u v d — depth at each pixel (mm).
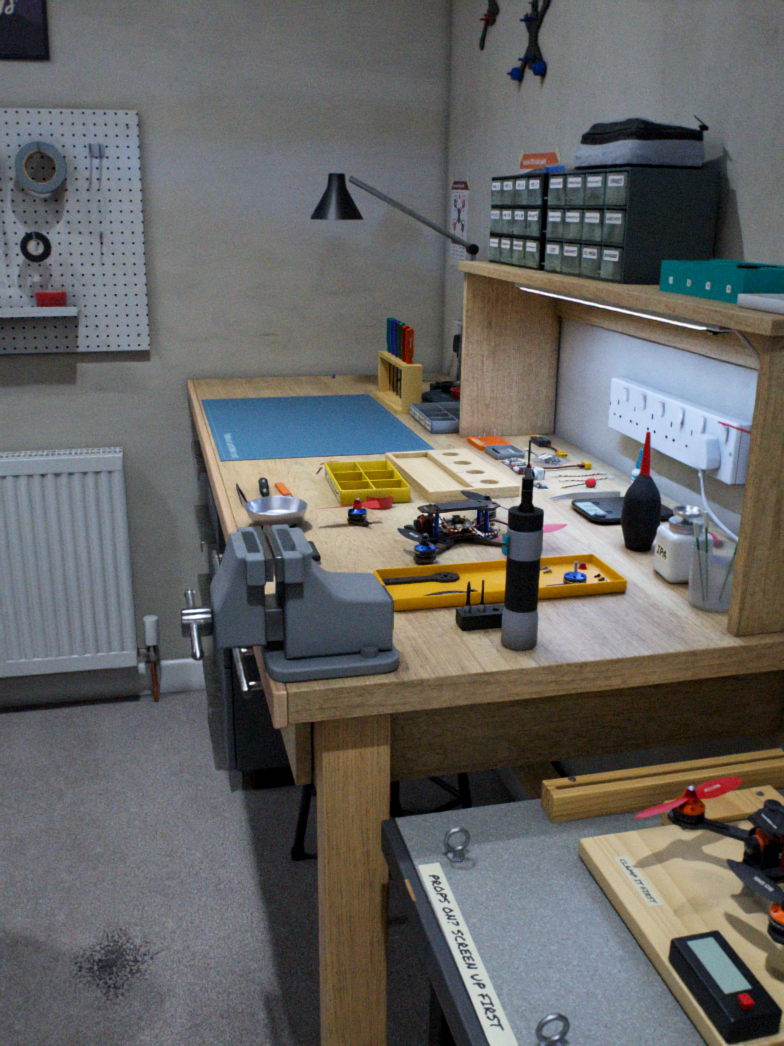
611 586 1177
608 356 1762
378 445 1891
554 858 920
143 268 2481
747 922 806
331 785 998
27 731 2620
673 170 1328
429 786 2403
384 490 1520
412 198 2611
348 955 1068
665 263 1241
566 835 954
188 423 2647
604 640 1052
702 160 1372
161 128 2413
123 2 2308
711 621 1104
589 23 1742
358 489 1573
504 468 1745
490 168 2287
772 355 973
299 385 2526
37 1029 1657
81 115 2341
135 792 2356
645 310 1279
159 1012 1703
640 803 992
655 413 1553
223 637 941
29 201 2370
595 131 1449
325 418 2126
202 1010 1710
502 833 956
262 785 2381
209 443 1898
